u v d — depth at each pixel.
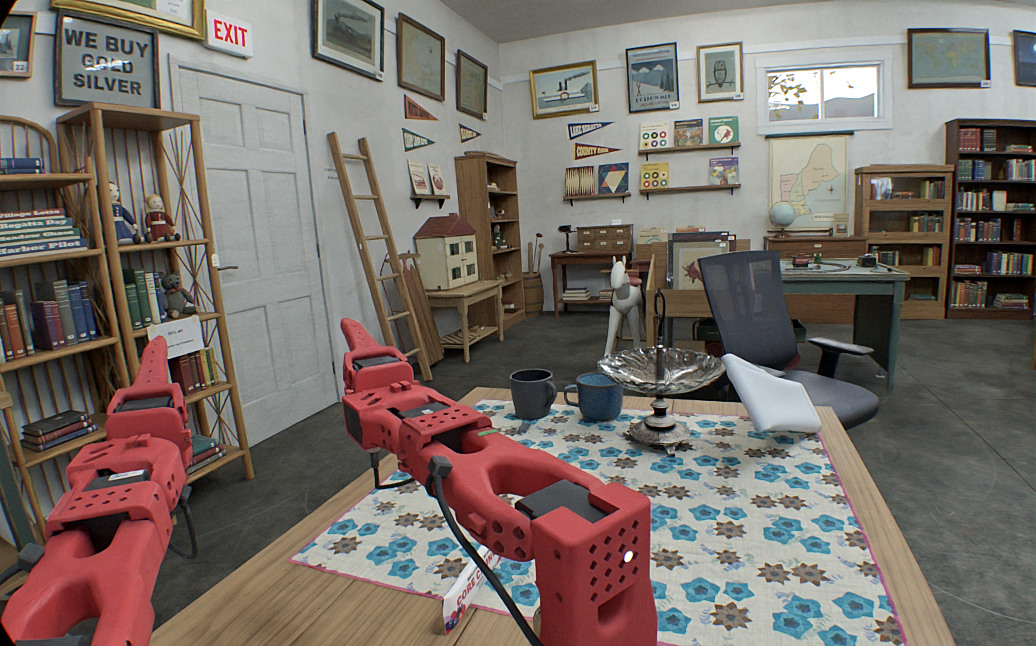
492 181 5.909
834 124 5.114
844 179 5.186
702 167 5.659
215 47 2.469
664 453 0.876
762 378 0.831
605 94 5.832
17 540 1.312
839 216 4.902
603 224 6.149
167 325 2.035
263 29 2.800
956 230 4.718
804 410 0.884
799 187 5.351
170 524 0.252
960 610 1.315
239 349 2.758
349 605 0.551
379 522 0.715
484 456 0.282
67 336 1.697
